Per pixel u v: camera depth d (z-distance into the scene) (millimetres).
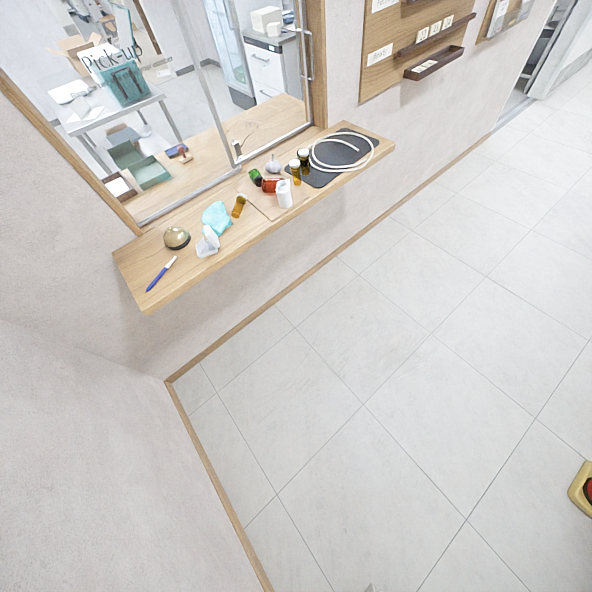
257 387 1533
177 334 1362
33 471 585
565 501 1138
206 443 1403
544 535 1089
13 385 681
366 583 1069
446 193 2238
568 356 1448
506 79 2054
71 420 769
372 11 946
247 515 1224
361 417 1393
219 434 1420
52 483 603
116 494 735
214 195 989
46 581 479
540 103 2833
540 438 1265
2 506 496
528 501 1150
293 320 1742
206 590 787
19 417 639
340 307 1758
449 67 1477
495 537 1101
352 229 1914
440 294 1733
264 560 1136
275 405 1470
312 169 1006
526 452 1242
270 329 1724
